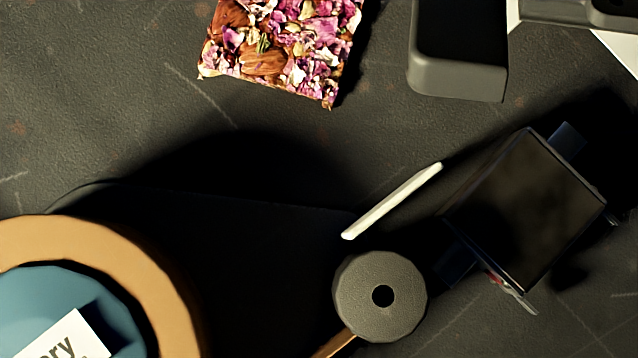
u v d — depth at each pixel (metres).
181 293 0.321
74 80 0.377
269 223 0.373
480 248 0.350
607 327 0.379
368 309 0.319
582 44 0.386
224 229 0.372
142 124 0.377
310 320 0.372
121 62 0.378
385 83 0.381
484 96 0.192
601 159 0.383
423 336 0.376
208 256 0.372
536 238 0.351
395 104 0.381
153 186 0.375
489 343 0.377
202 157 0.377
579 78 0.385
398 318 0.320
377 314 0.319
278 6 0.374
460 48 0.189
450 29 0.193
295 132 0.379
